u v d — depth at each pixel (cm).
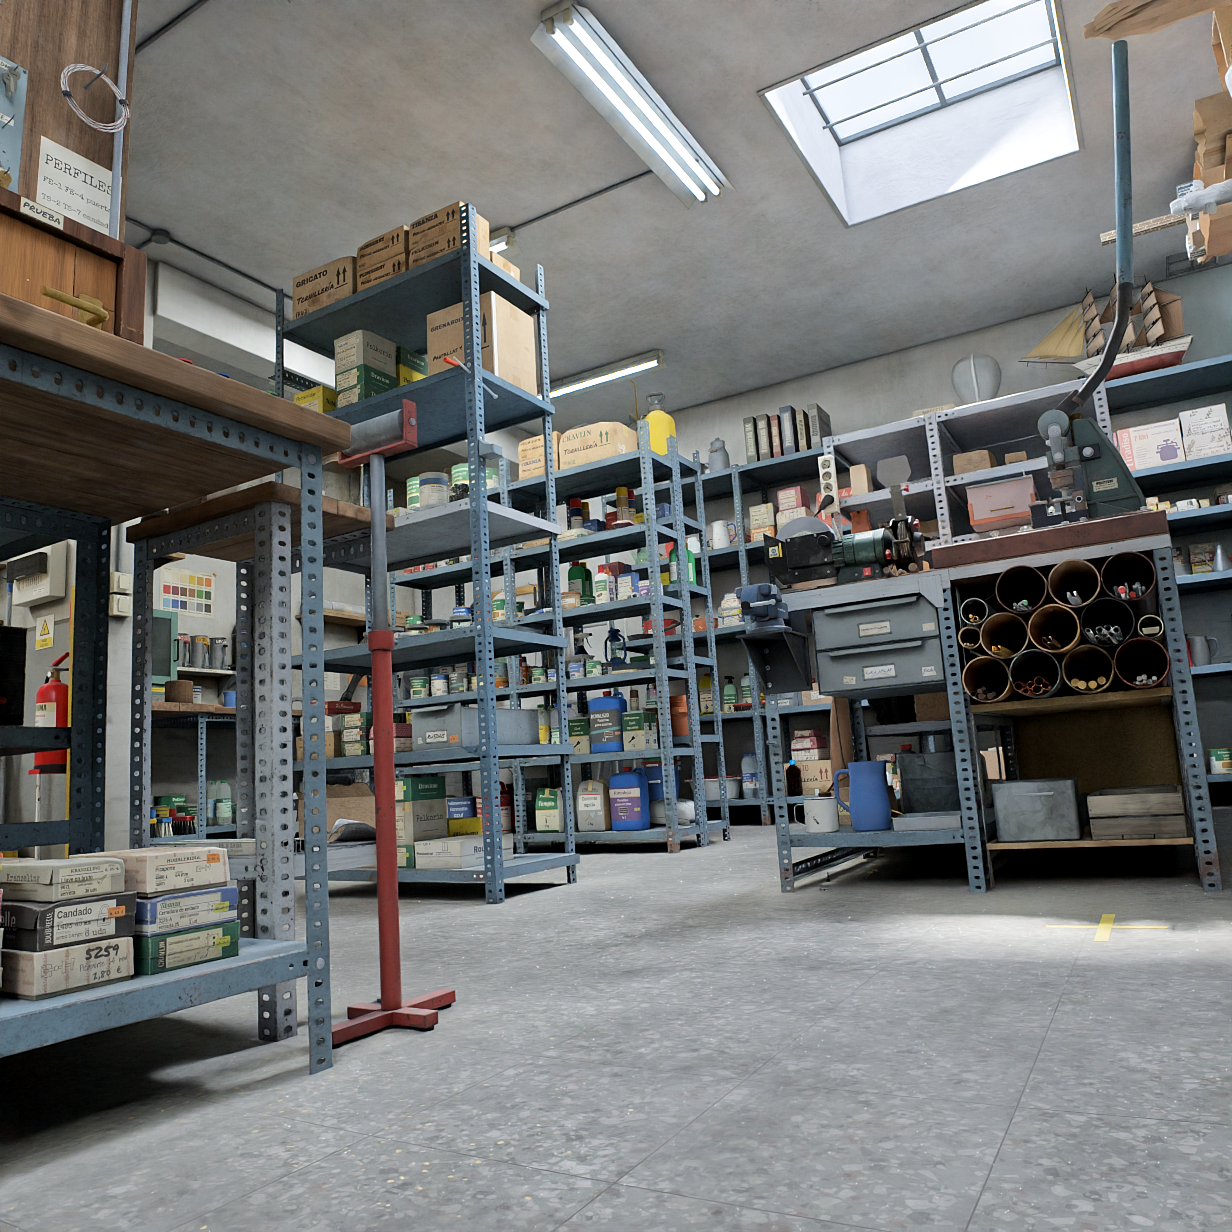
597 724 440.4
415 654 351.5
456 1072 117.7
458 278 335.4
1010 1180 77.1
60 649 418.6
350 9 303.0
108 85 179.3
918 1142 86.6
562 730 327.7
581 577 501.9
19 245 146.0
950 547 251.0
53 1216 80.3
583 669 451.9
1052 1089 97.2
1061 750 305.1
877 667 258.8
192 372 115.5
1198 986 132.1
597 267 475.0
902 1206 74.2
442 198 409.3
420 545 356.9
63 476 140.9
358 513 165.2
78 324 103.1
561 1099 105.5
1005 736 319.1
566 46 315.5
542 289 357.3
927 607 253.7
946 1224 70.7
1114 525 230.9
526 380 341.2
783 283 502.3
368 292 336.5
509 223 431.7
